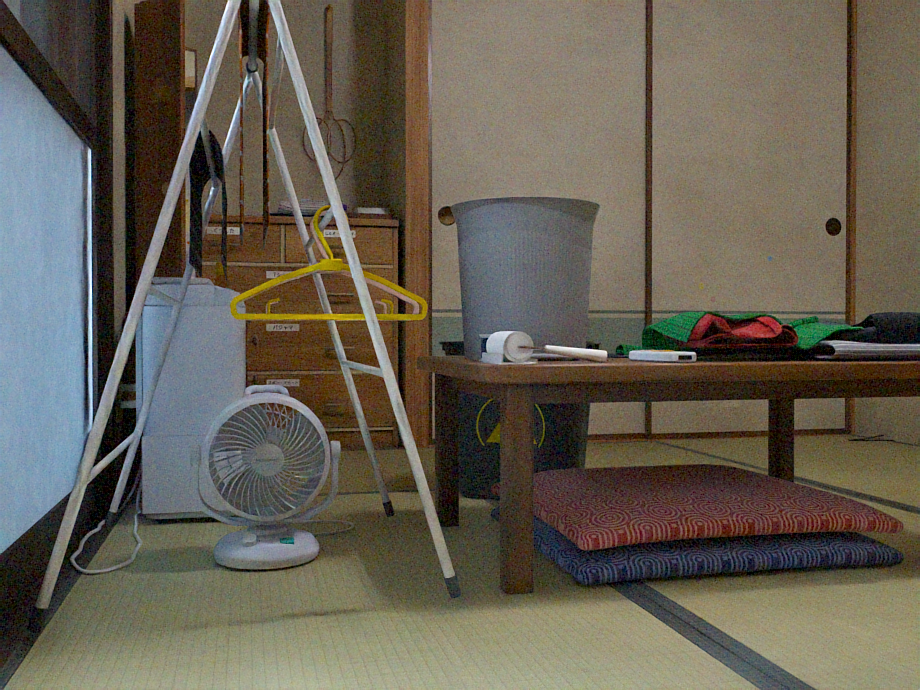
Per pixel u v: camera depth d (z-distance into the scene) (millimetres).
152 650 1136
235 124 1868
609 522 1448
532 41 3303
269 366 3106
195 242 1508
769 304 3509
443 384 1861
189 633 1200
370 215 3187
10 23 1273
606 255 3381
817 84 3546
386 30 3581
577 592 1391
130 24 2421
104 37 2039
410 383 3176
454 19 3234
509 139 3287
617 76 3382
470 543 1719
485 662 1094
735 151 3466
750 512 1498
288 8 3551
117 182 2162
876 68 3468
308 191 3578
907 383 1554
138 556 1619
